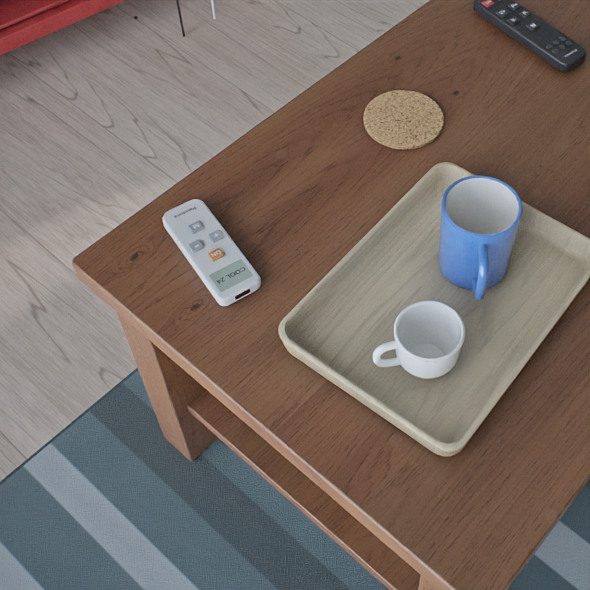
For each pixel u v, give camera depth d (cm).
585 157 107.9
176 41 182.5
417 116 110.1
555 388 88.3
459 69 116.7
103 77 175.0
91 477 124.4
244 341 89.9
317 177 104.0
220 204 100.8
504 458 83.5
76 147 163.2
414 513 79.8
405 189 103.4
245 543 119.7
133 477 124.6
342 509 108.7
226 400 87.1
